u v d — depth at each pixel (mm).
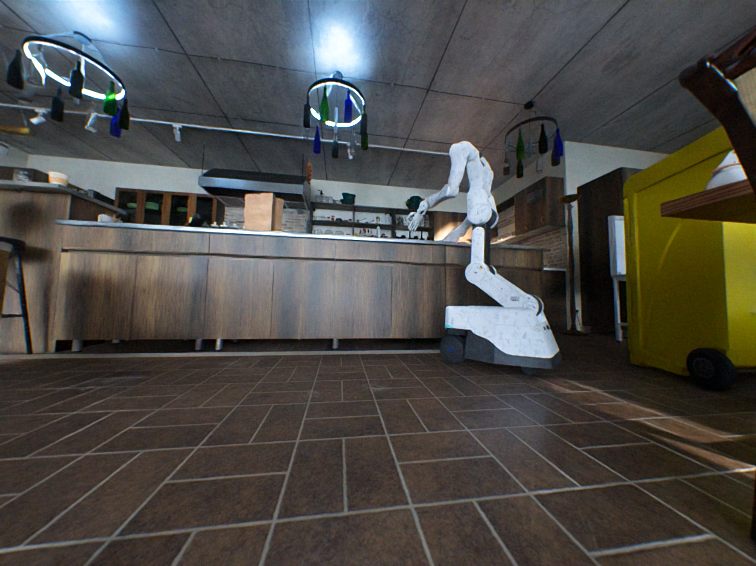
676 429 841
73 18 2169
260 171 4765
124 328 1742
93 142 3950
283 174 4396
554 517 488
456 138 3679
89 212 1959
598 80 2674
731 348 1197
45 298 1759
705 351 1266
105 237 1760
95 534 436
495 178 4859
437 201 2007
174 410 908
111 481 559
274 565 391
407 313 2053
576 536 450
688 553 423
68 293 1705
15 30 2278
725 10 2017
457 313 1626
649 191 1605
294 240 1954
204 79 2757
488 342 1486
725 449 730
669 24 2125
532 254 2263
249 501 512
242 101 3058
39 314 1747
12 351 1711
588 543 437
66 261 1715
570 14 2066
